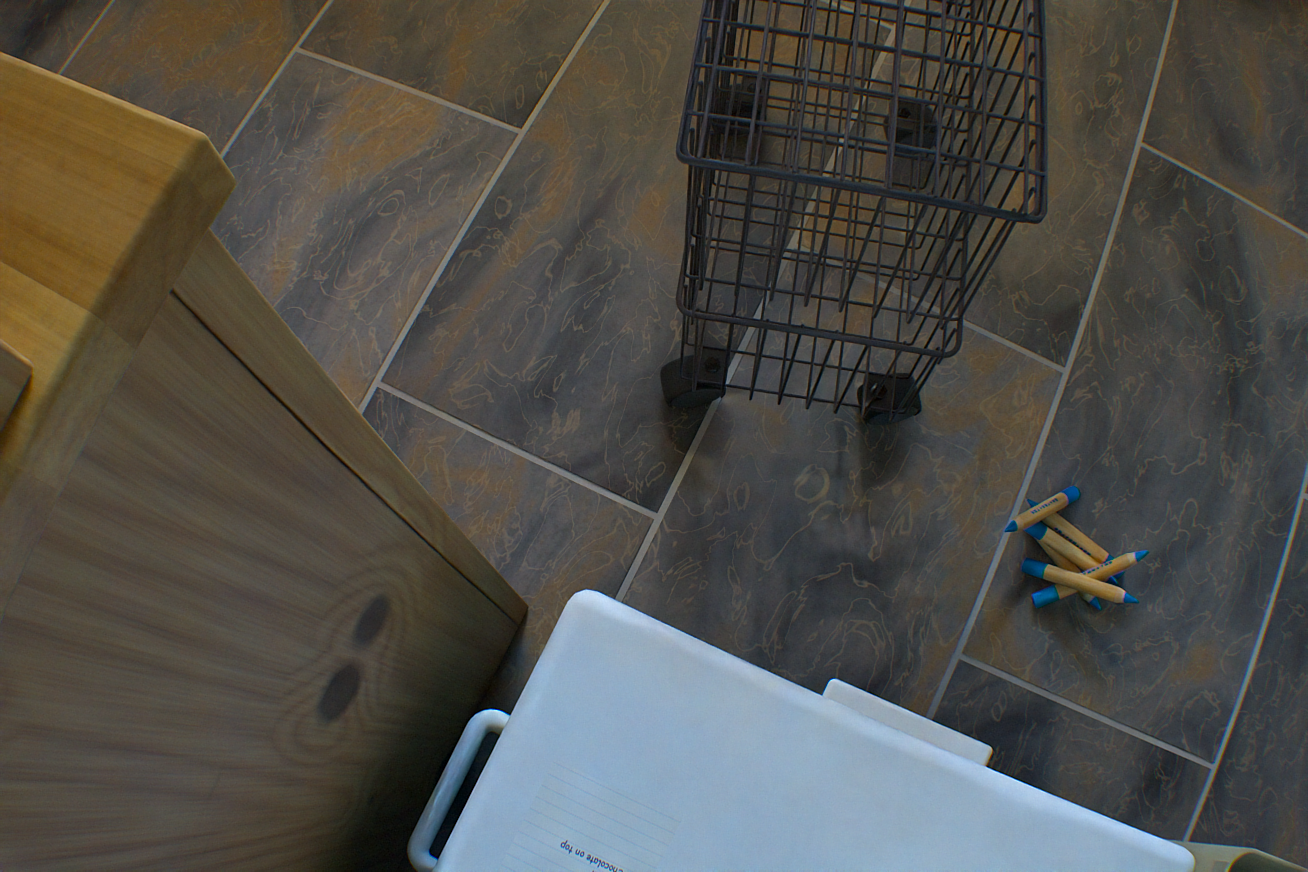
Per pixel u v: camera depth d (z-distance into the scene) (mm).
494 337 1124
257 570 434
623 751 680
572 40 1221
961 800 667
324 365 1119
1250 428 1087
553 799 672
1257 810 976
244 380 361
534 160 1179
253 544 420
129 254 258
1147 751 999
